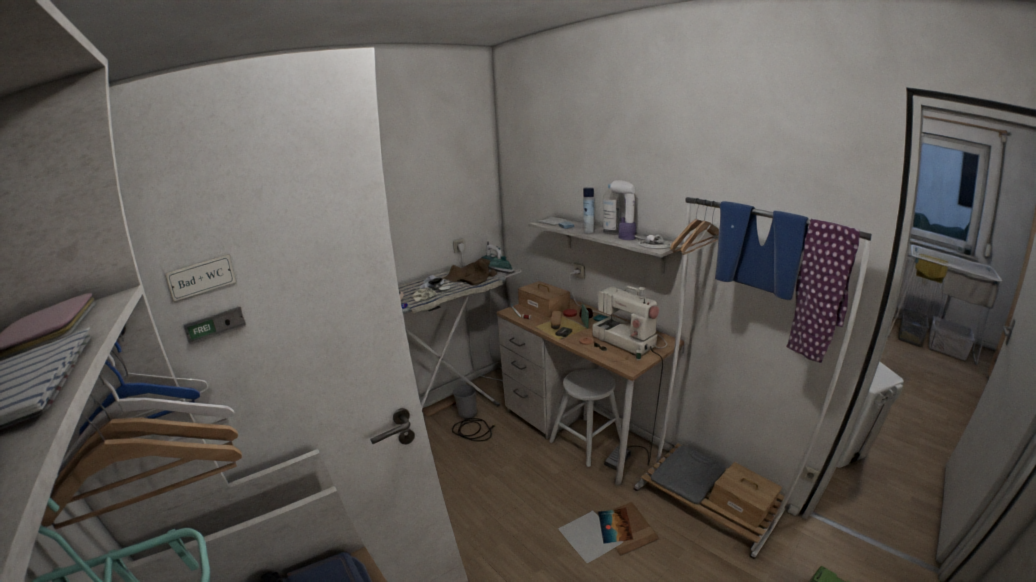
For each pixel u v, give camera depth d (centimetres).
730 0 131.1
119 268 53.1
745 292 170.8
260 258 79.2
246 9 106.1
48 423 19.3
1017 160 195.5
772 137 140.8
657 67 170.7
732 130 153.8
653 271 209.3
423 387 291.3
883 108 101.1
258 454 87.0
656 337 198.5
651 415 235.6
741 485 168.1
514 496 207.6
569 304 249.3
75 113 39.9
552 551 172.2
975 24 61.8
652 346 198.2
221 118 65.5
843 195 124.3
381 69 212.8
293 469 86.7
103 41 78.0
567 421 259.3
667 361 216.8
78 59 33.5
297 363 90.3
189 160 63.4
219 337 76.2
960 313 281.2
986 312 254.5
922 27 77.7
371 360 103.6
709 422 202.9
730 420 191.8
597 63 195.7
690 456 205.1
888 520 142.3
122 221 51.9
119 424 41.1
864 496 162.6
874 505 154.6
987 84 66.4
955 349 255.5
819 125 123.5
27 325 34.1
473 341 310.5
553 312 236.5
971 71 69.6
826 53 110.6
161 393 55.1
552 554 170.5
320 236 87.4
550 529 185.1
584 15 181.3
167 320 67.2
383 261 99.4
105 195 48.3
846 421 148.8
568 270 259.5
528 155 258.0
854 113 110.8
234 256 75.1
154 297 64.4
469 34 213.0
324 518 78.6
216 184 68.7
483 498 206.7
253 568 67.9
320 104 78.7
